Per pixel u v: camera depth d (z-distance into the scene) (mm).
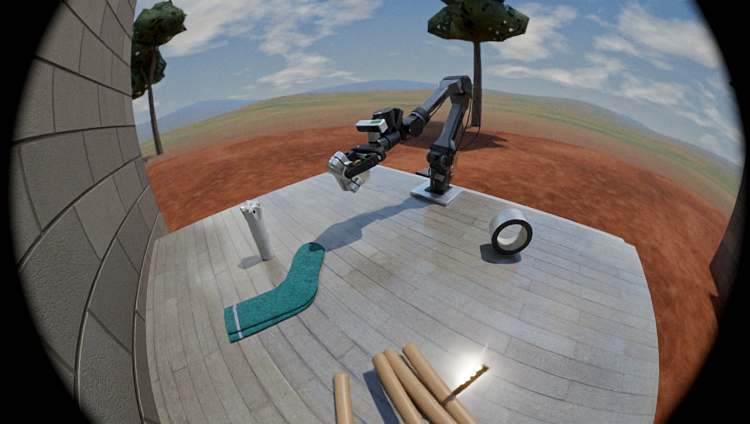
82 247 144
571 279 332
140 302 352
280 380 213
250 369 218
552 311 278
